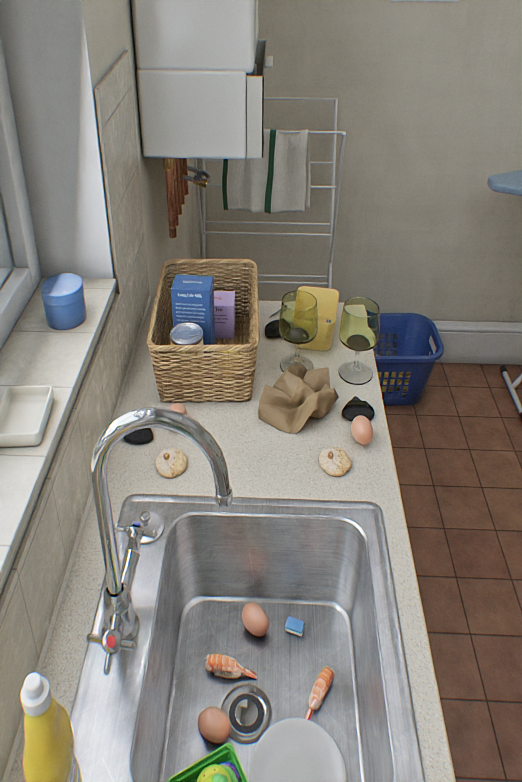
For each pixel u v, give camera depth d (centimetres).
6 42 115.8
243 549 119.3
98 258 134.9
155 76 154.7
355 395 142.1
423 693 91.1
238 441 130.9
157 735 99.7
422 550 233.5
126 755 84.6
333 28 254.1
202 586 123.6
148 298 172.1
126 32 145.6
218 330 156.6
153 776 96.3
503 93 262.8
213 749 103.3
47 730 68.2
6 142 118.7
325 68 261.2
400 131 271.6
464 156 275.4
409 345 309.0
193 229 272.7
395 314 304.4
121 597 93.8
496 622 211.4
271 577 122.0
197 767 96.9
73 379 110.0
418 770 83.0
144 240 165.4
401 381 302.1
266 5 251.3
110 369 132.8
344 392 143.0
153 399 141.1
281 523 116.3
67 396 106.5
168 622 110.2
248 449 129.1
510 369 317.0
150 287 179.1
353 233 293.7
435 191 283.0
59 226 131.9
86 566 107.6
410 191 283.5
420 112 267.7
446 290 305.2
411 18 251.3
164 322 152.1
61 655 95.5
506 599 218.0
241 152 162.3
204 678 112.3
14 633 84.8
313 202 287.7
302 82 264.1
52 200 129.4
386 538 111.8
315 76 262.8
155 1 147.0
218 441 130.9
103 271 136.3
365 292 307.4
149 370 149.2
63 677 93.0
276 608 122.8
